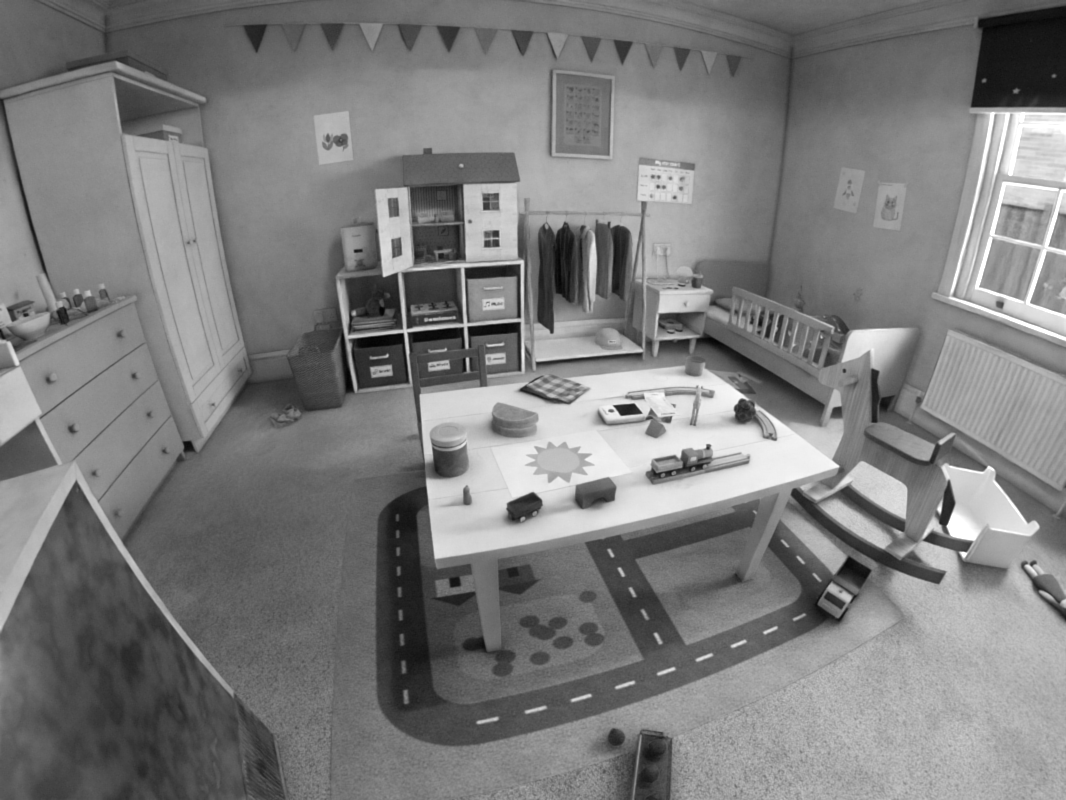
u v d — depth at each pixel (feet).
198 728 1.686
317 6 5.934
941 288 6.411
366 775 2.592
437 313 8.217
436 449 3.239
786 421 7.445
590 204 9.162
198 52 5.664
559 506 3.056
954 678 2.918
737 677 3.326
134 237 4.666
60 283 4.516
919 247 6.742
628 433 3.928
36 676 0.830
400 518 5.243
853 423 4.812
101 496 3.943
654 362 9.838
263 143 6.840
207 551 4.487
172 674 1.685
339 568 4.480
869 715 2.813
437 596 4.214
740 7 6.863
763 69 8.457
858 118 7.286
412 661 3.532
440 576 4.454
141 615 1.622
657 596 4.213
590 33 7.383
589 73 7.731
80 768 0.830
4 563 0.903
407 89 7.140
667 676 3.403
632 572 4.517
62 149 3.799
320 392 7.542
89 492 1.502
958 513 4.935
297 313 8.547
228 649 3.403
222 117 6.366
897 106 6.357
